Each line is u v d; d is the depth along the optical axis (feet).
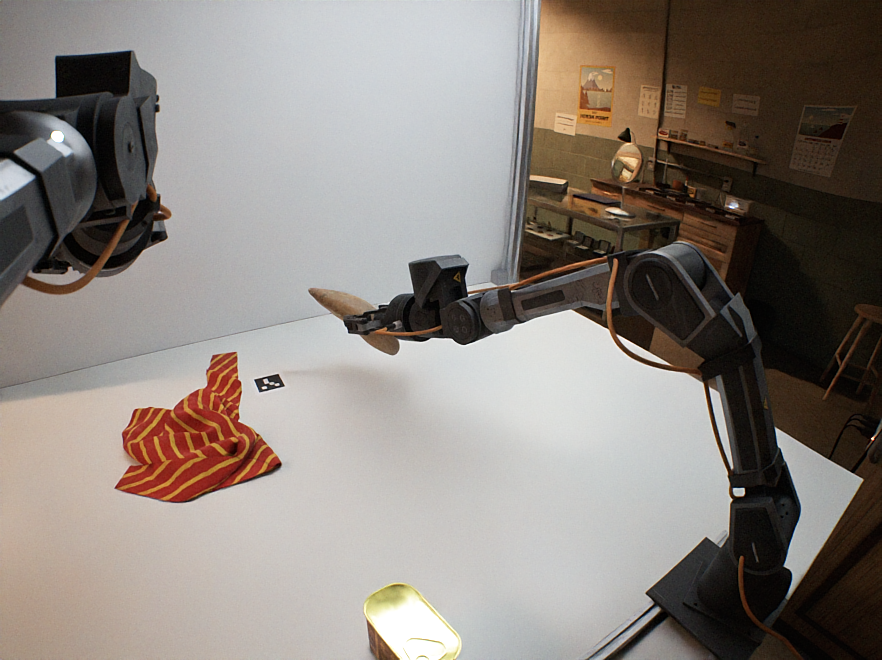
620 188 11.137
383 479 2.201
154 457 2.082
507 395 2.860
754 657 3.646
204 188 2.895
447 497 2.110
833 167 7.894
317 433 2.482
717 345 1.217
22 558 1.524
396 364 3.143
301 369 3.044
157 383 2.804
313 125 3.094
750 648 1.248
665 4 9.923
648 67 11.079
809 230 8.687
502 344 3.436
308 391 2.826
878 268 7.621
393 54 3.134
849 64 7.281
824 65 7.567
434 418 2.640
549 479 2.219
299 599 1.588
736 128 9.562
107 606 1.410
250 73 2.711
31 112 0.474
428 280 2.128
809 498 1.956
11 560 1.511
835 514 1.845
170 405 2.611
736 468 1.268
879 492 2.942
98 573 1.531
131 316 2.965
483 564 1.777
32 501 1.794
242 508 1.974
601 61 12.294
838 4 7.245
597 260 1.452
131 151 0.647
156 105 0.876
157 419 2.406
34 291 2.507
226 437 2.325
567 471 2.268
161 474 2.048
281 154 3.071
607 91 12.497
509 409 2.732
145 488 1.988
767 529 1.144
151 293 2.984
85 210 0.552
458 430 2.551
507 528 1.947
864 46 7.093
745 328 1.176
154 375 2.884
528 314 1.769
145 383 2.794
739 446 1.237
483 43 3.435
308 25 2.744
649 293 1.305
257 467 2.181
